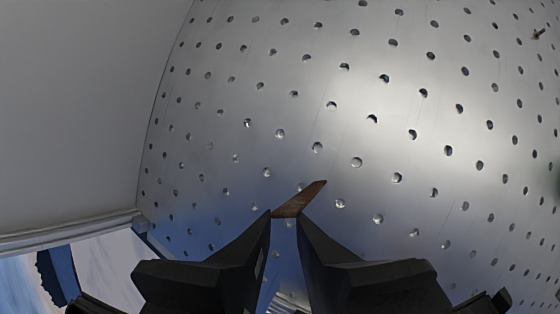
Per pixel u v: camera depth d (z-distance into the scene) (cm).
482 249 15.4
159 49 30.7
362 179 21.7
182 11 30.7
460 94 17.0
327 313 5.7
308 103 23.9
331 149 23.0
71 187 22.9
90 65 20.4
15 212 12.5
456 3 15.5
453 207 17.5
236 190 27.7
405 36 19.1
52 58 14.3
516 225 13.2
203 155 29.8
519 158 13.5
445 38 17.1
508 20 11.9
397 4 19.0
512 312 10.5
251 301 7.3
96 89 23.0
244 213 27.3
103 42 20.7
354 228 22.0
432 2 17.0
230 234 28.2
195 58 30.6
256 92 26.4
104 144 27.5
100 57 21.4
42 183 17.5
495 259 14.6
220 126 28.6
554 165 10.0
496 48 13.9
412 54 19.0
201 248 30.6
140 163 36.3
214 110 29.0
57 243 18.7
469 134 16.7
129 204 36.1
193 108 30.6
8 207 11.2
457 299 16.0
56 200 20.2
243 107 27.1
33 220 15.8
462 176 17.1
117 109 27.9
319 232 8.9
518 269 11.9
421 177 19.2
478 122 16.2
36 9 8.4
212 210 29.4
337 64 22.4
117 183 32.2
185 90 31.3
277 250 25.6
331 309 5.4
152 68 31.2
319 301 6.7
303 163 24.2
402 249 19.7
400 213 20.0
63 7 12.1
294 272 24.7
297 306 23.7
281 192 25.3
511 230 13.7
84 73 20.0
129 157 33.4
